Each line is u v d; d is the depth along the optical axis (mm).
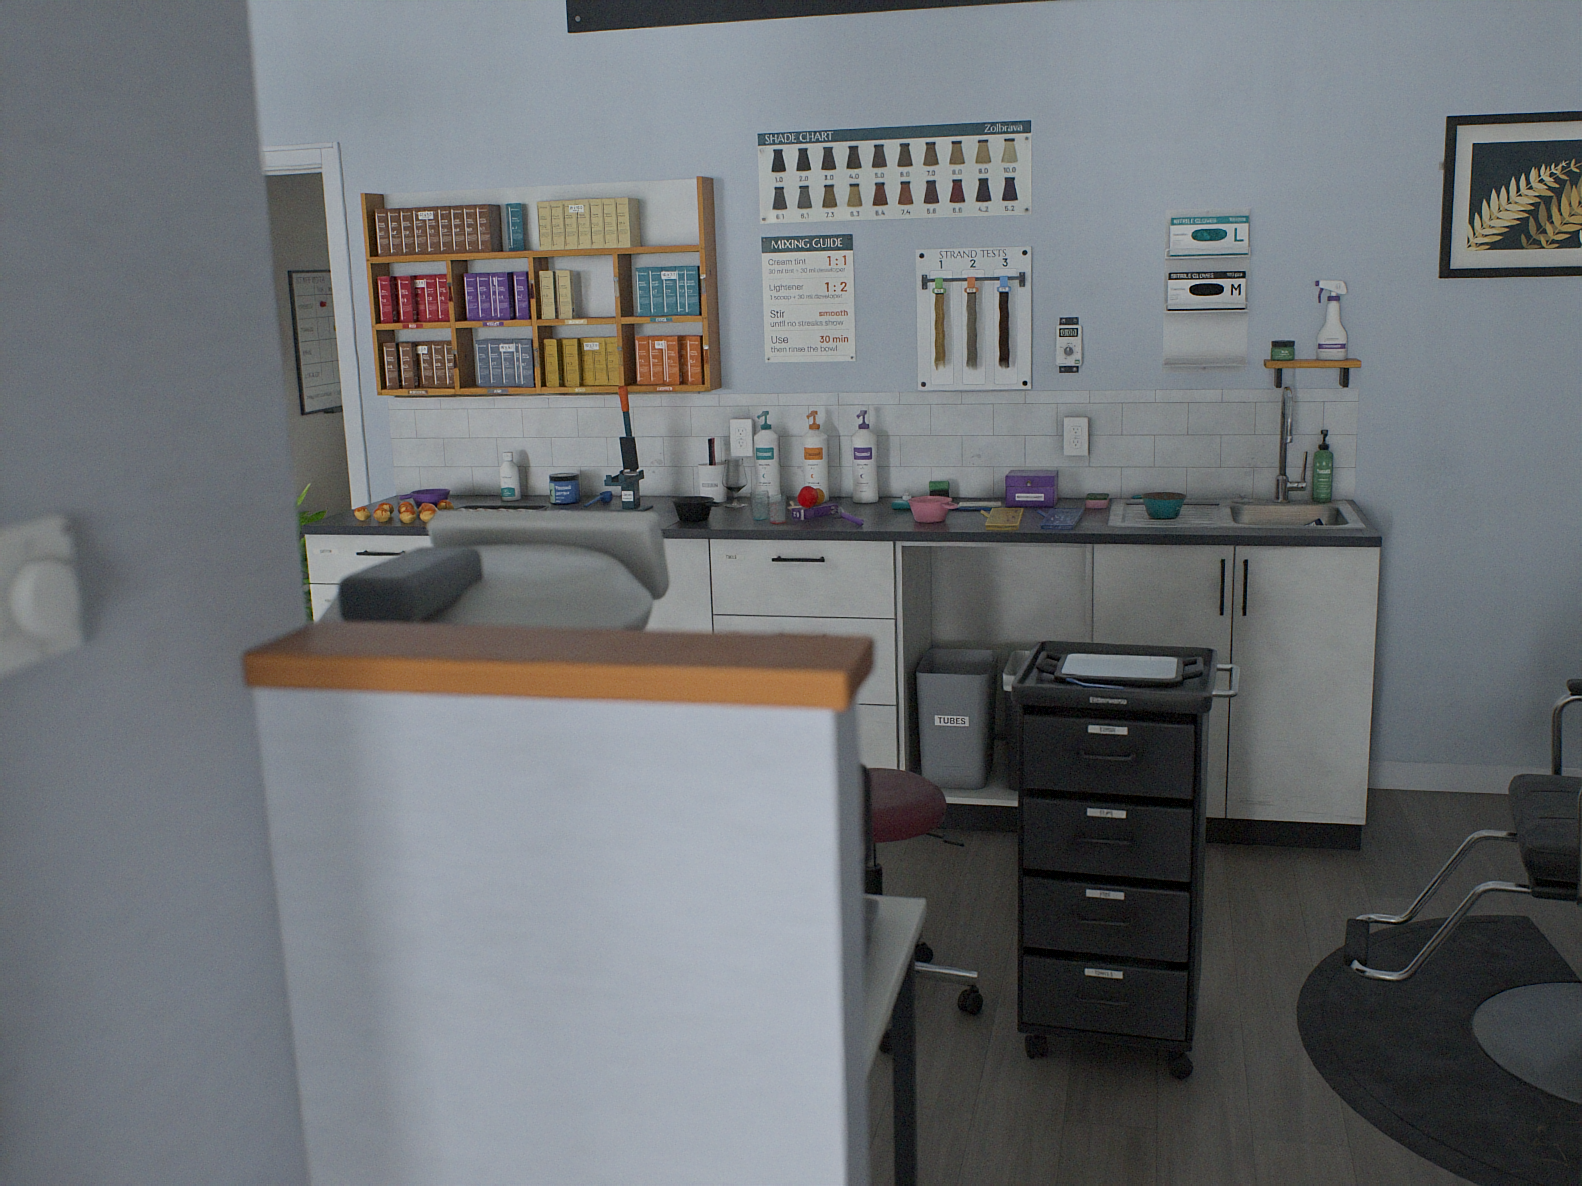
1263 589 4147
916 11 4617
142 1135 1028
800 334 4908
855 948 1140
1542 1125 2904
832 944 1082
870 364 4882
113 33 977
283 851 1172
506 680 1085
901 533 4327
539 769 1105
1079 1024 3137
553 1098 1164
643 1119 1150
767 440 4871
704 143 4851
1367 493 4619
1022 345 4744
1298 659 4165
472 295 5060
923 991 3559
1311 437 4614
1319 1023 3328
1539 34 4244
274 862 1176
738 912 1093
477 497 5237
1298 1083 3106
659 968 1118
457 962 1157
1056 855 3073
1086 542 4213
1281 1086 3097
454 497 5255
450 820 1132
